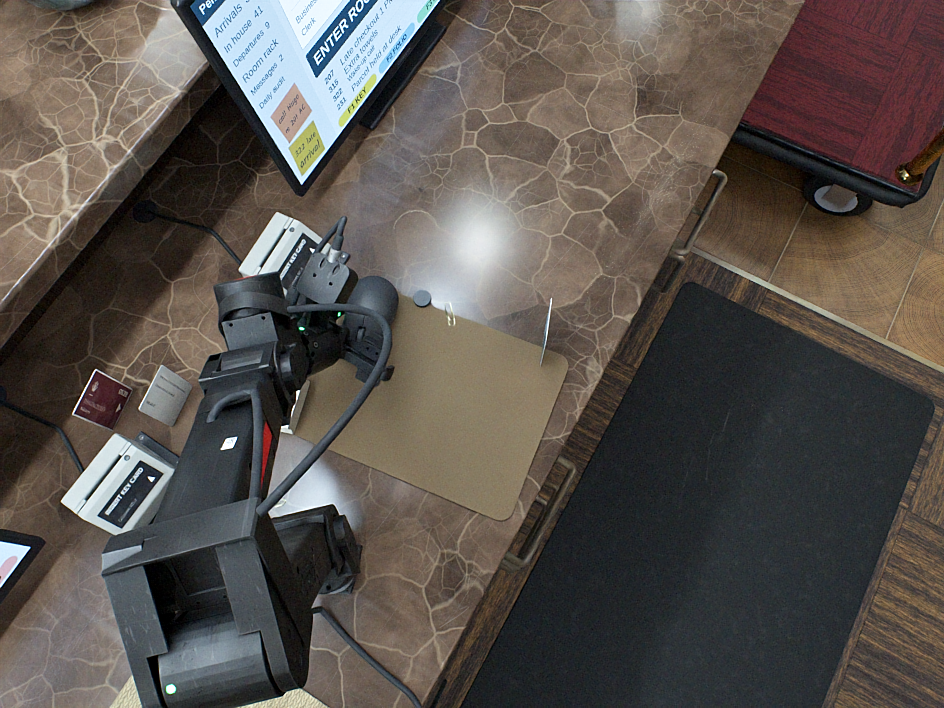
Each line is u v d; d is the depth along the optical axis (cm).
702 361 178.2
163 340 87.2
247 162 95.3
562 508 167.6
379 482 81.0
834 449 170.3
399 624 76.0
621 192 92.7
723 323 181.4
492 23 102.2
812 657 155.5
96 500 74.2
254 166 95.1
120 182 73.2
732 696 153.3
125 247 91.5
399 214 92.3
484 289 88.6
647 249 89.9
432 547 78.5
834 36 178.3
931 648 156.1
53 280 71.5
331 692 74.0
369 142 96.0
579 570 162.4
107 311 88.6
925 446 170.7
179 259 90.8
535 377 84.3
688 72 98.7
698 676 154.7
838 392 174.9
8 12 79.0
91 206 71.3
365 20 85.1
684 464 169.8
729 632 157.5
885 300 183.1
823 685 153.7
